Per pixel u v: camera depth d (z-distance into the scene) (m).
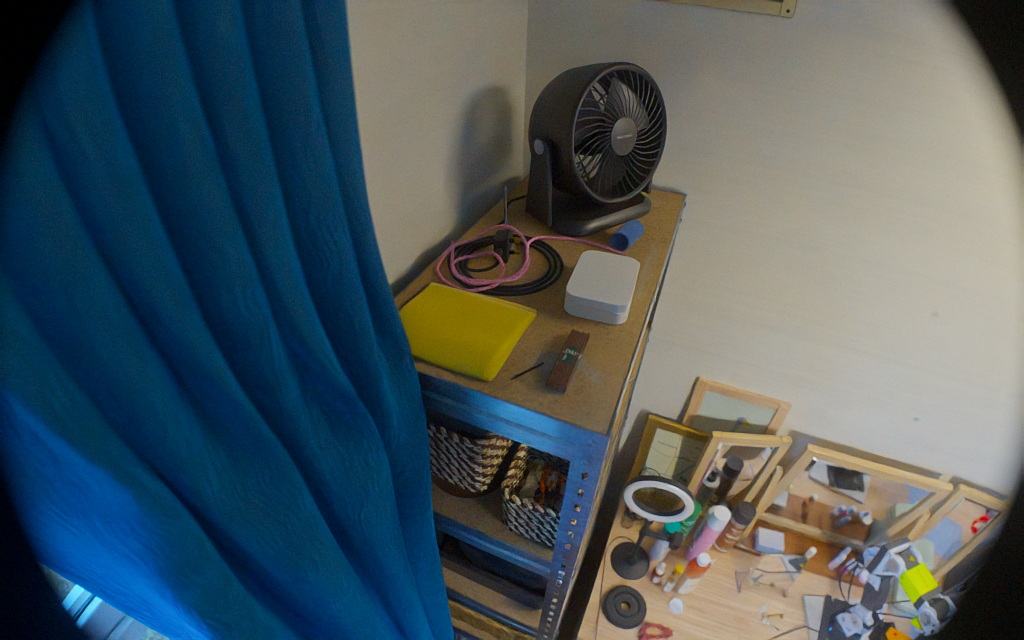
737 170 0.931
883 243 0.884
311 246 0.370
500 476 0.804
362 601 0.554
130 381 0.249
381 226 0.670
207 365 0.291
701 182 0.976
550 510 0.677
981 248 0.798
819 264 0.966
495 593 1.006
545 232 0.840
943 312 0.900
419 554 0.752
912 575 0.915
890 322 0.965
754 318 1.104
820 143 0.836
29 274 0.189
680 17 0.814
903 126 0.756
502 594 1.000
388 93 0.602
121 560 0.310
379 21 0.545
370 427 0.466
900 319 0.952
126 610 0.394
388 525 0.561
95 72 0.187
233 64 0.250
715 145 0.921
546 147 0.742
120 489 0.262
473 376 0.549
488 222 0.866
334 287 0.398
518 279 0.719
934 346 0.948
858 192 0.854
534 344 0.602
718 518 1.191
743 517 1.243
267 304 0.339
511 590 0.942
